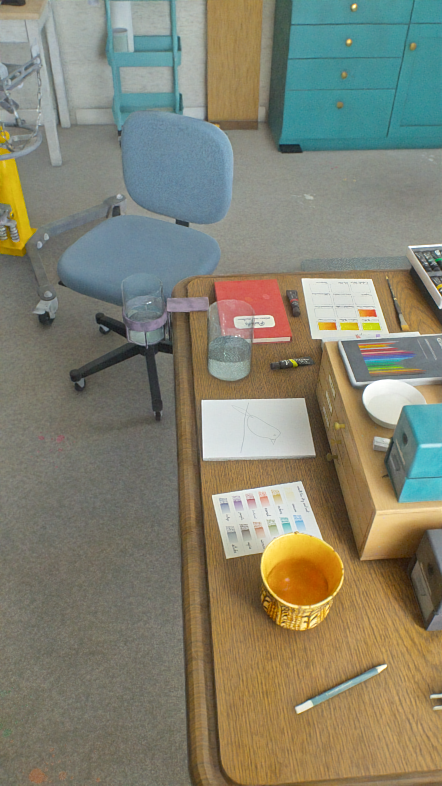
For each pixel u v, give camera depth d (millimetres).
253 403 1061
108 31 3176
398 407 897
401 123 3464
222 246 2850
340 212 3093
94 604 1609
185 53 3597
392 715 717
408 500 777
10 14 2875
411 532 814
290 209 3106
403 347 979
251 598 816
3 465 1928
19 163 3424
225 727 705
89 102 3743
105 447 1986
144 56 3290
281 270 2719
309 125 3422
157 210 2056
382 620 798
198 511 926
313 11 3033
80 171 3367
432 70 3279
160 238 1981
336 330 1217
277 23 3418
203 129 1819
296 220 3030
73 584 1648
